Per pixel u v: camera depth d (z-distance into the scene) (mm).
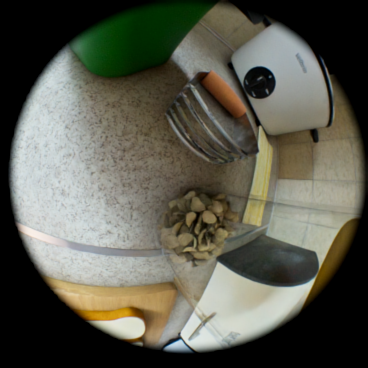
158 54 67
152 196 96
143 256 88
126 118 80
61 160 51
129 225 84
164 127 100
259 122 210
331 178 154
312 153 219
